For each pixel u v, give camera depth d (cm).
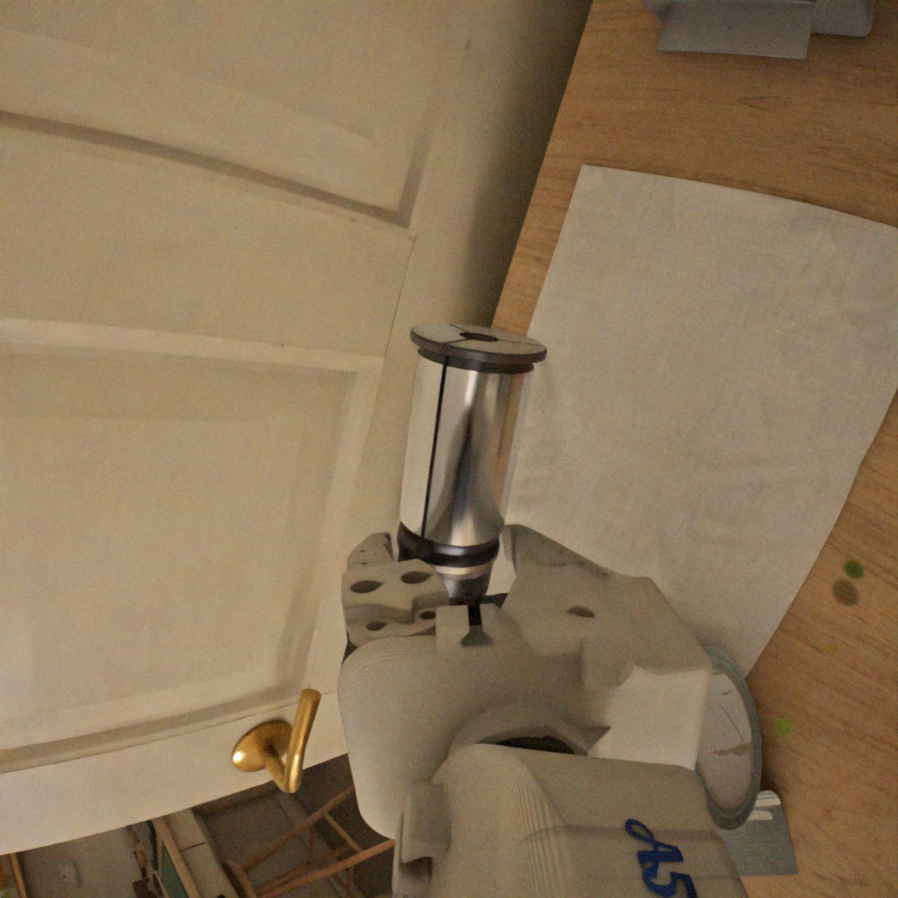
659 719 9.0
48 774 35.3
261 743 48.2
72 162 23.8
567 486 33.4
